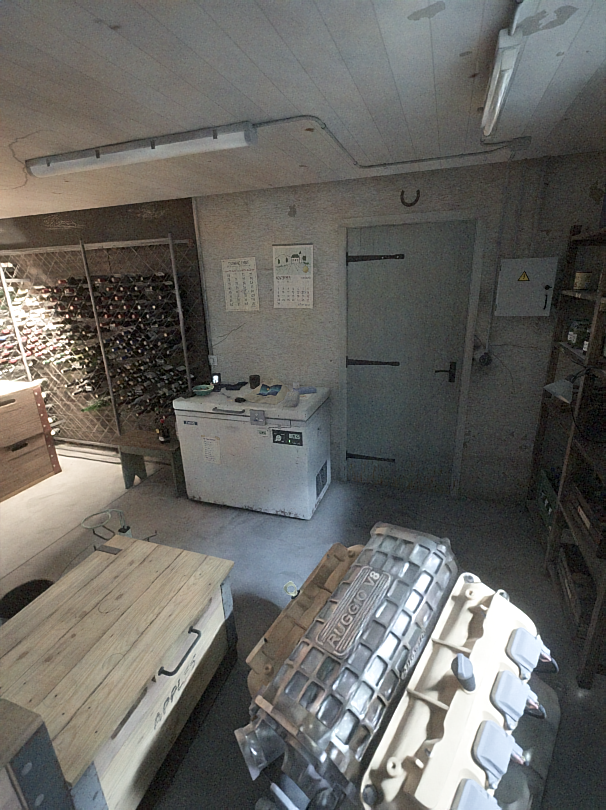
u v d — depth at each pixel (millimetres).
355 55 1142
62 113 1463
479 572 2321
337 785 928
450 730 920
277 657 1282
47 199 2946
